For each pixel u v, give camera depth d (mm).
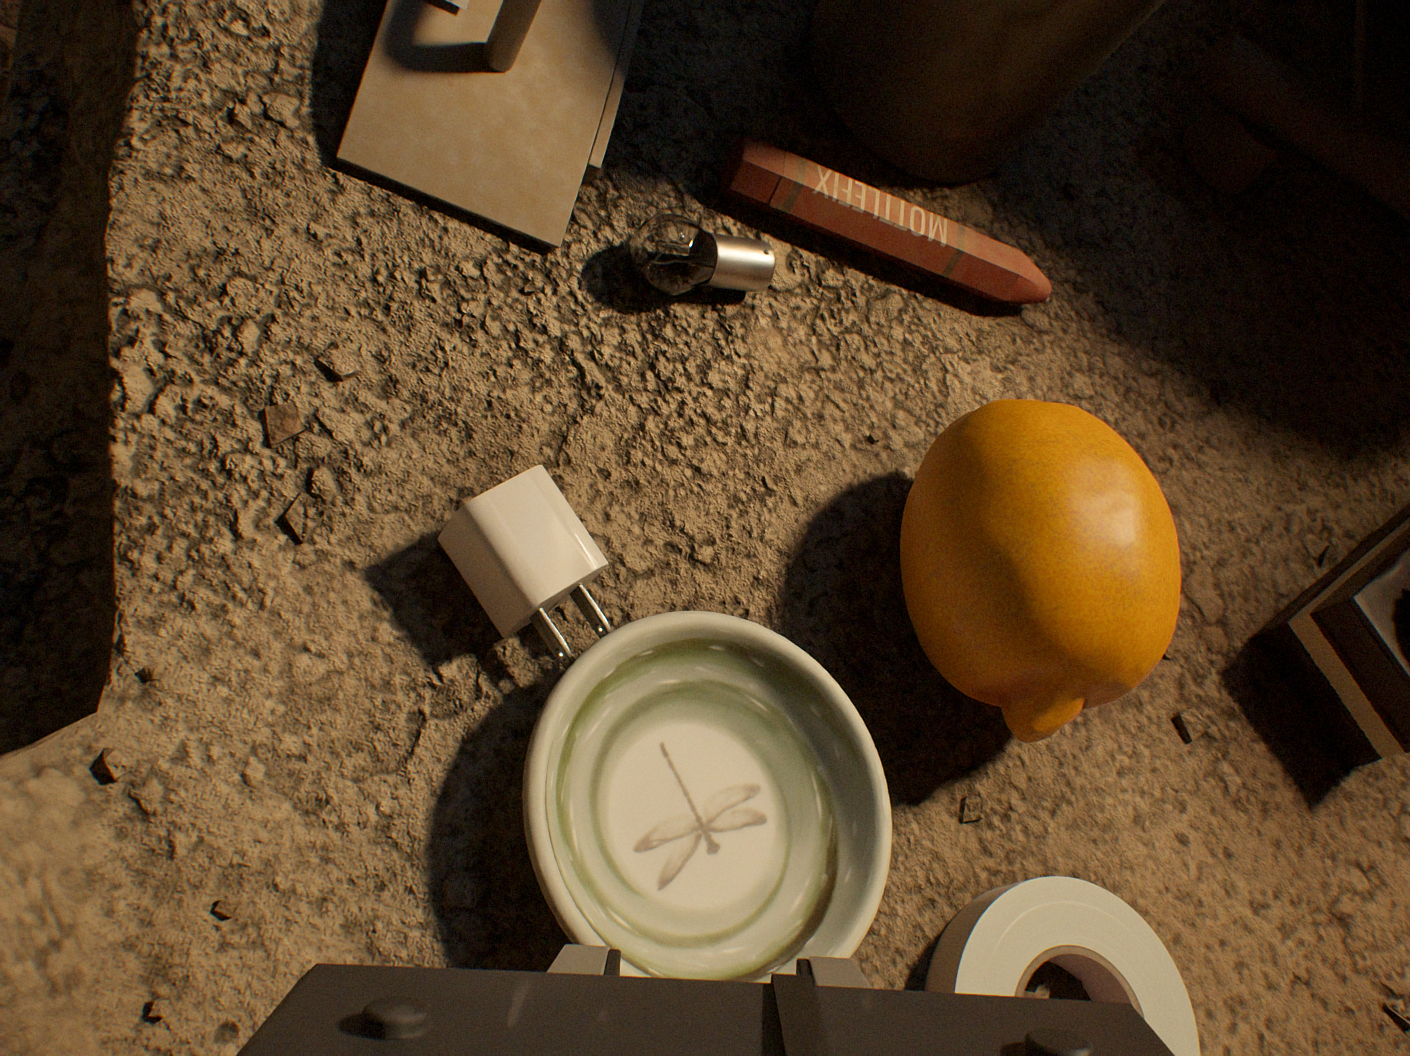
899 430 421
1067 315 472
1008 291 446
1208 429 482
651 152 417
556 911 296
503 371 367
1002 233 473
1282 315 524
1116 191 508
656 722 338
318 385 342
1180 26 564
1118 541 343
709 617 339
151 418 321
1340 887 430
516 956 312
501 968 310
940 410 431
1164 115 539
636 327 391
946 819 376
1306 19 609
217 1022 282
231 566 316
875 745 375
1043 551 340
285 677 312
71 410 371
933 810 376
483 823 320
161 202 342
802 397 409
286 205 356
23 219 399
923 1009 133
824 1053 118
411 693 324
